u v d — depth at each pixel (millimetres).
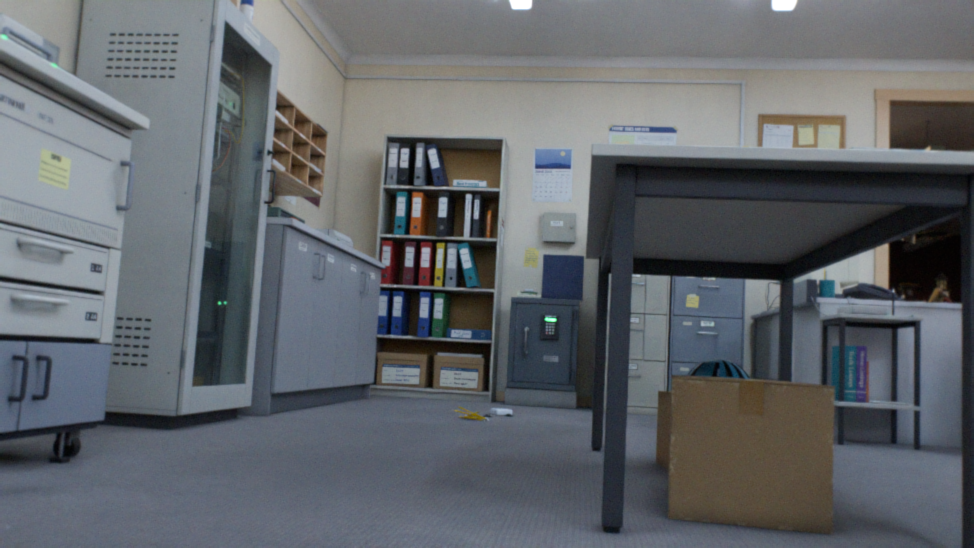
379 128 6391
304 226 3878
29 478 1783
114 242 2167
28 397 1856
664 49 5980
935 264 12457
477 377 5774
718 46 5869
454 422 3886
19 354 1820
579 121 6209
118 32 3060
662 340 5343
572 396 5527
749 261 2949
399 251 6187
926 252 12490
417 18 5673
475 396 5764
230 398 3276
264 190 3529
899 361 4162
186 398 2908
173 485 1796
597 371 2997
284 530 1420
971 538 1472
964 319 1535
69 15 3046
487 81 6328
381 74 6435
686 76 6149
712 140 6076
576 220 6133
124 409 2901
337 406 4516
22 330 1827
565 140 6206
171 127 2994
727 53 5989
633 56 6146
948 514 1993
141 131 3006
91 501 1575
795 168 1577
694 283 5358
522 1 5069
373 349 5372
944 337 4149
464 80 6350
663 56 6116
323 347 4325
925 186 1552
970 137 7701
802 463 1680
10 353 1791
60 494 1626
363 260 5040
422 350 6138
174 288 2927
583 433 3681
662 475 2412
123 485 1763
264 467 2133
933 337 4155
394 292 5909
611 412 1569
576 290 5682
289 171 4536
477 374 5776
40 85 1854
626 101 6183
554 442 3204
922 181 1553
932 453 3658
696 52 6003
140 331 2925
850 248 2236
